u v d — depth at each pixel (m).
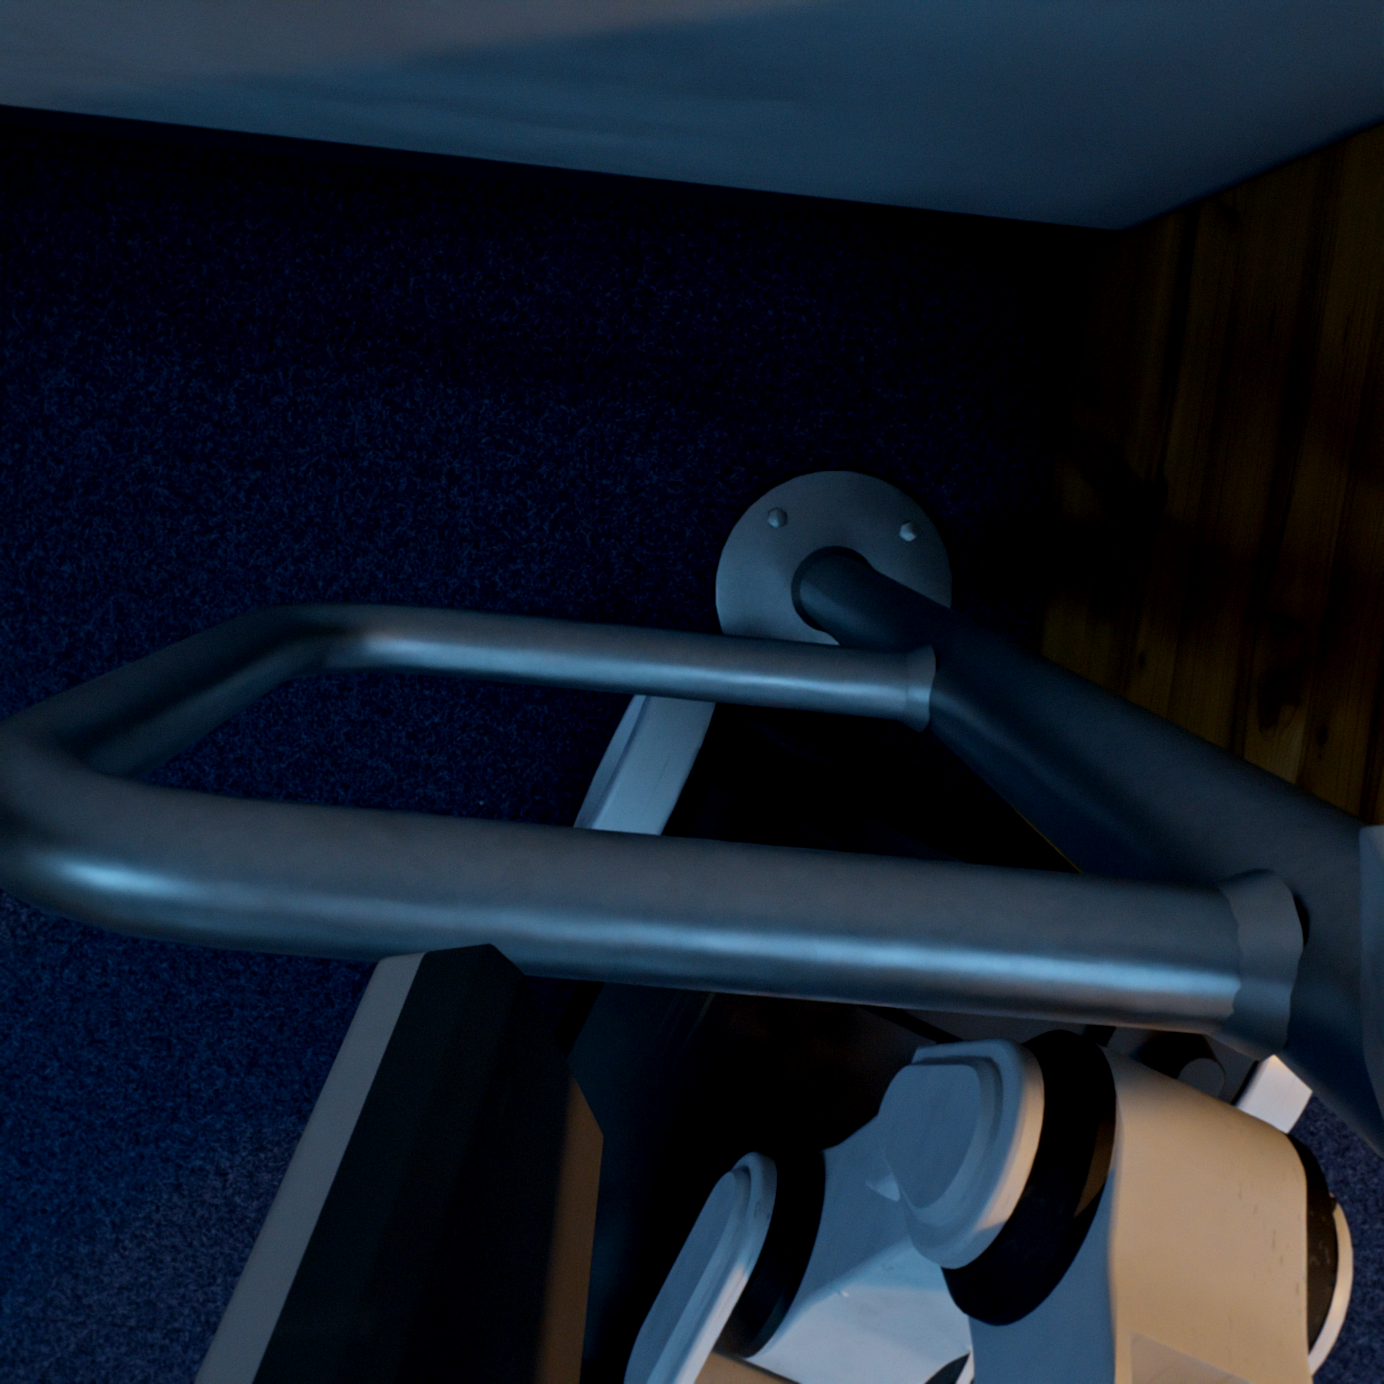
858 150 0.923
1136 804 0.422
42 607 1.203
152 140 1.145
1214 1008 0.318
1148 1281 0.621
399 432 1.191
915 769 1.249
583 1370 1.140
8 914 1.242
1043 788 0.499
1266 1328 0.629
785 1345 0.946
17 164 1.150
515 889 0.309
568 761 1.238
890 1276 0.854
